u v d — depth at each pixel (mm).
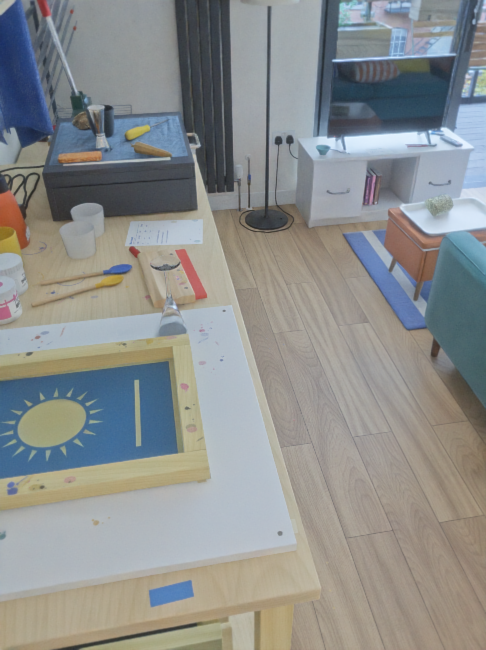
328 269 3147
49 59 2776
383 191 3797
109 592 759
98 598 753
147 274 1363
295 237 3451
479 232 2705
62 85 3165
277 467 924
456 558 1761
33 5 2860
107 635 733
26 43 2093
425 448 2114
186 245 1525
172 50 3157
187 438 908
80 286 1365
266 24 3164
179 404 970
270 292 2966
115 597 754
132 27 3057
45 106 2245
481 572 1725
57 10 2892
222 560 787
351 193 3437
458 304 2156
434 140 3498
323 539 1816
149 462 870
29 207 1721
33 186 1849
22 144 2339
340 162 3304
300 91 3414
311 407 2289
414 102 3351
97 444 937
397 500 1932
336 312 2817
